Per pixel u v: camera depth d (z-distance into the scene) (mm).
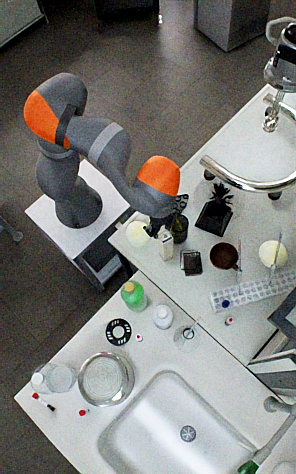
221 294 1430
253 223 1540
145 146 2802
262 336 1373
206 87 2957
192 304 1440
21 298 2450
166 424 1472
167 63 3089
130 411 1496
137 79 3053
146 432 1467
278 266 1403
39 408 1350
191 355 1372
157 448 1441
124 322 1434
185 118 2863
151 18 3323
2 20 3039
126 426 1482
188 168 1666
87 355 1406
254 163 1644
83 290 2431
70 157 1373
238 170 1638
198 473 1389
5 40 3237
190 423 1465
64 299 2421
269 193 1553
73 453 1282
